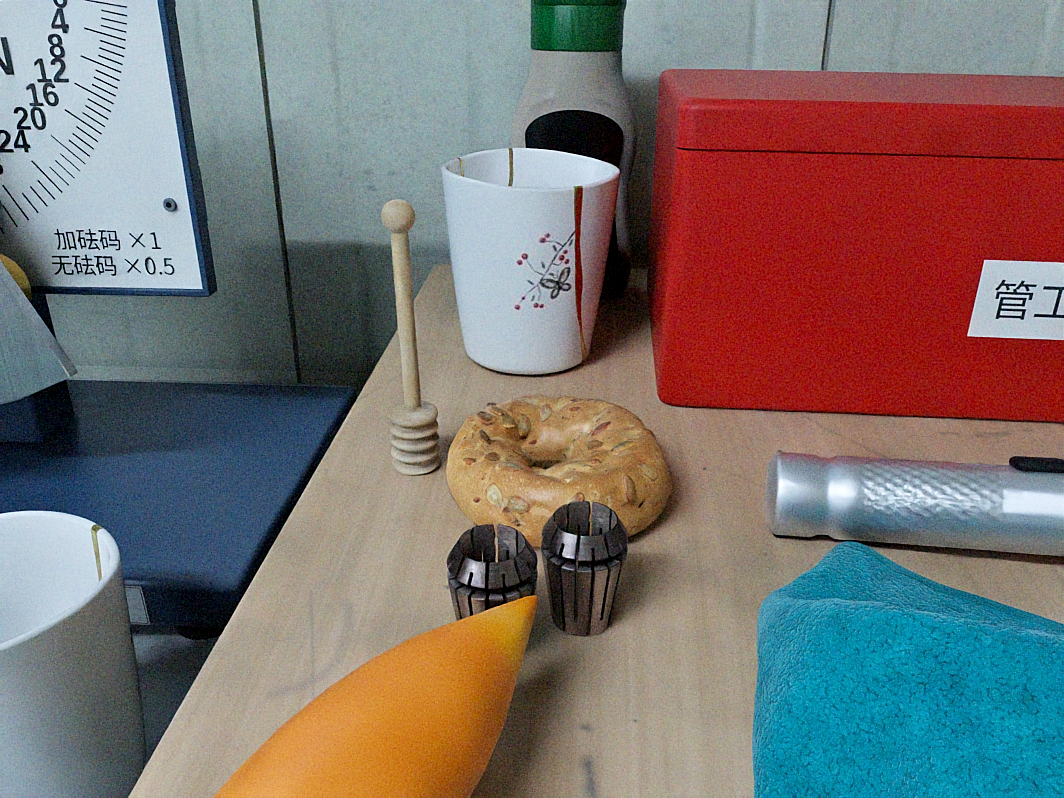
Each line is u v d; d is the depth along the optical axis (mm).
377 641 256
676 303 383
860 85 414
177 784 208
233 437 505
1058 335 371
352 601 274
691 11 565
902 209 355
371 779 163
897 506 285
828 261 368
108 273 438
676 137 358
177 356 696
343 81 598
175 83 394
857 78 455
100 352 699
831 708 196
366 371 692
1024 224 353
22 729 266
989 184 348
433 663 188
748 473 349
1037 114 335
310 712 176
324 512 321
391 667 186
